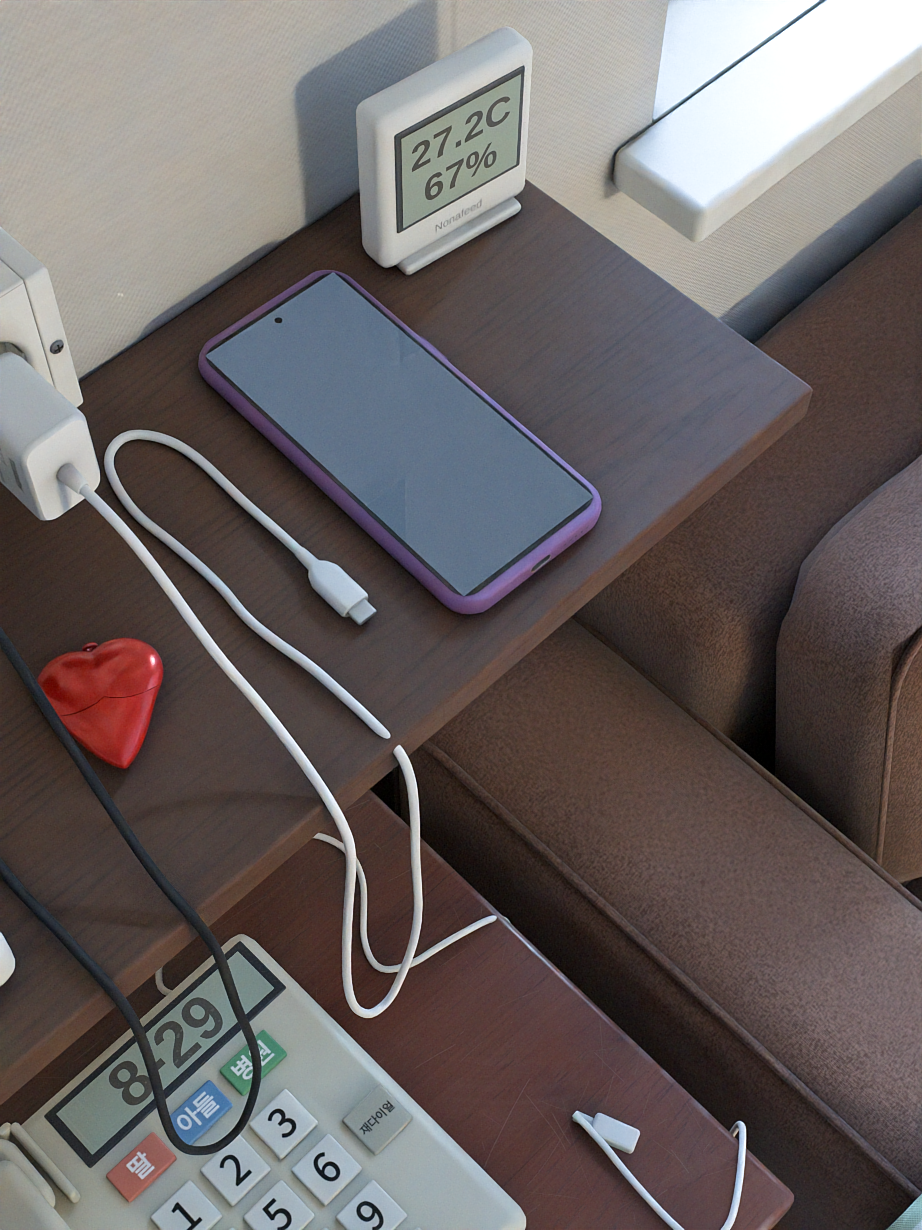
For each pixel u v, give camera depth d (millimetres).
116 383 674
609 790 1017
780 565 1007
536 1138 891
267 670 608
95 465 576
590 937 1007
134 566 630
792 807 1022
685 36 910
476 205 708
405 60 698
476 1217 835
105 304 659
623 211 918
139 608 620
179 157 637
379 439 649
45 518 574
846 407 1066
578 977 1046
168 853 571
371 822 983
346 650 612
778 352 1089
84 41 567
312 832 589
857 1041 940
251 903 956
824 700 985
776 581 1004
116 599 622
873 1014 948
